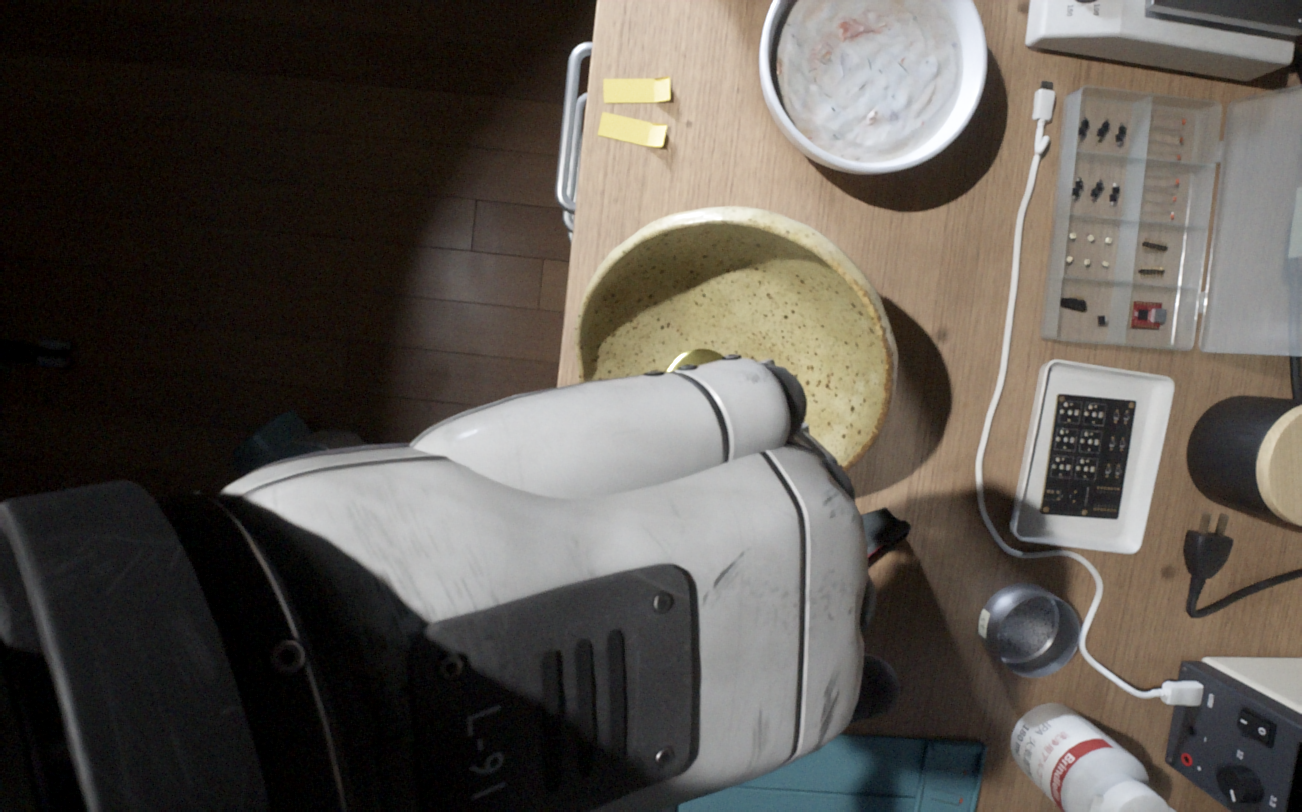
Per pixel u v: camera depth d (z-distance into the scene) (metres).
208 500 0.077
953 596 0.451
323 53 1.116
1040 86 0.419
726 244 0.359
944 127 0.374
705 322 0.411
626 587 0.091
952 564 0.449
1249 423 0.405
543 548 0.088
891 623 0.452
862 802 0.460
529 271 1.156
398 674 0.075
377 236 1.145
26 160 1.121
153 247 1.139
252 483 0.084
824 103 0.373
